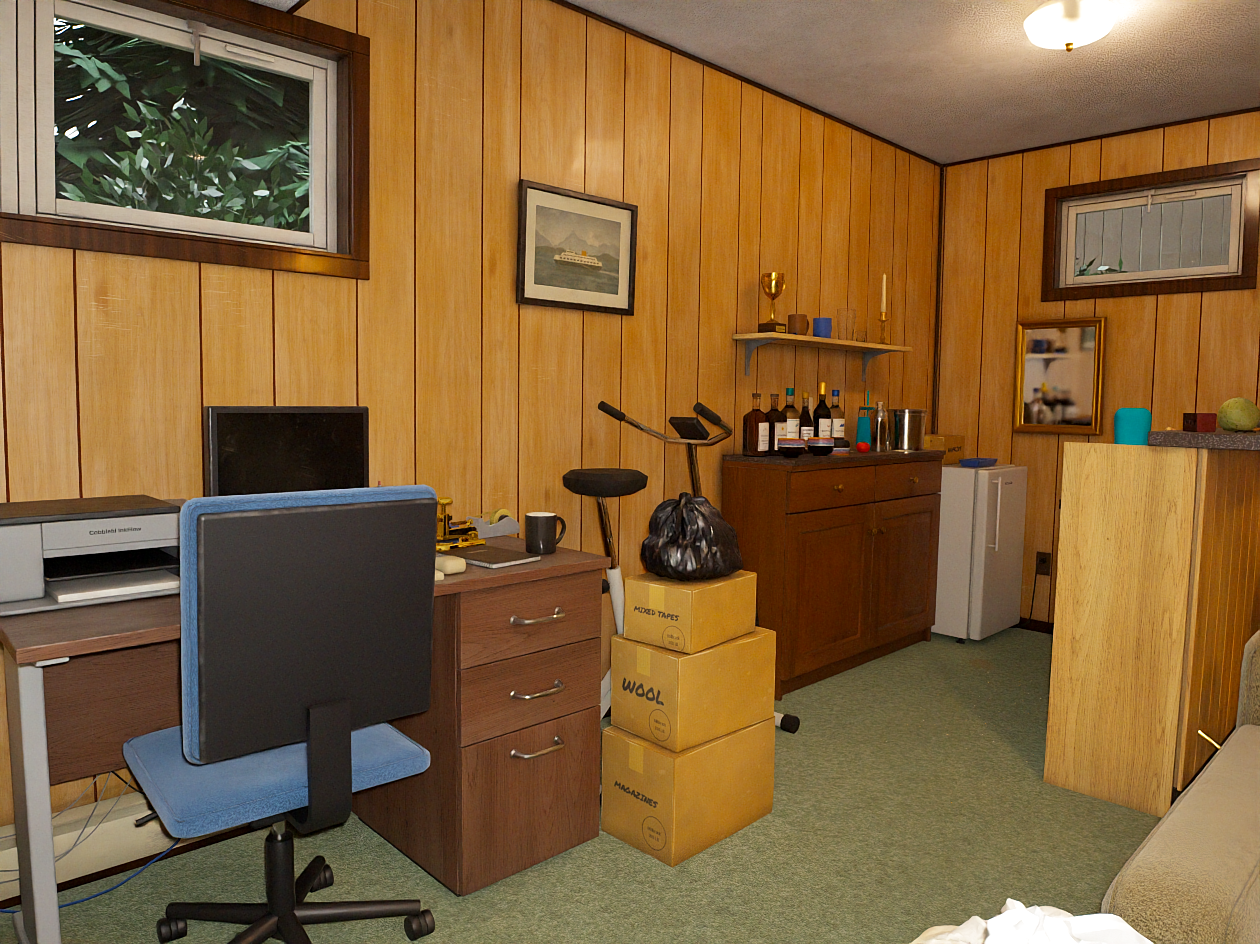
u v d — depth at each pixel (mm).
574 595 2036
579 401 2875
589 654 2082
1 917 1779
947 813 2342
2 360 1762
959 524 3982
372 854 2094
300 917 1658
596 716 2112
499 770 1915
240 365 2104
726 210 3330
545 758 2007
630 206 2933
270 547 1324
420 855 1993
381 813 2127
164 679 1813
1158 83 3273
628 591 2183
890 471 3661
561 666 2023
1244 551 2640
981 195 4368
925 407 4552
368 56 2265
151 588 1593
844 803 2402
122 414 1928
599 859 2093
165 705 1817
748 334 3343
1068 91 3397
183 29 2019
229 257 2056
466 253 2533
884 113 3729
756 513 3278
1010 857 2108
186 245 1987
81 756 1709
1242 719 1423
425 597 1518
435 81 2422
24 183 1821
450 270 2499
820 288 3806
